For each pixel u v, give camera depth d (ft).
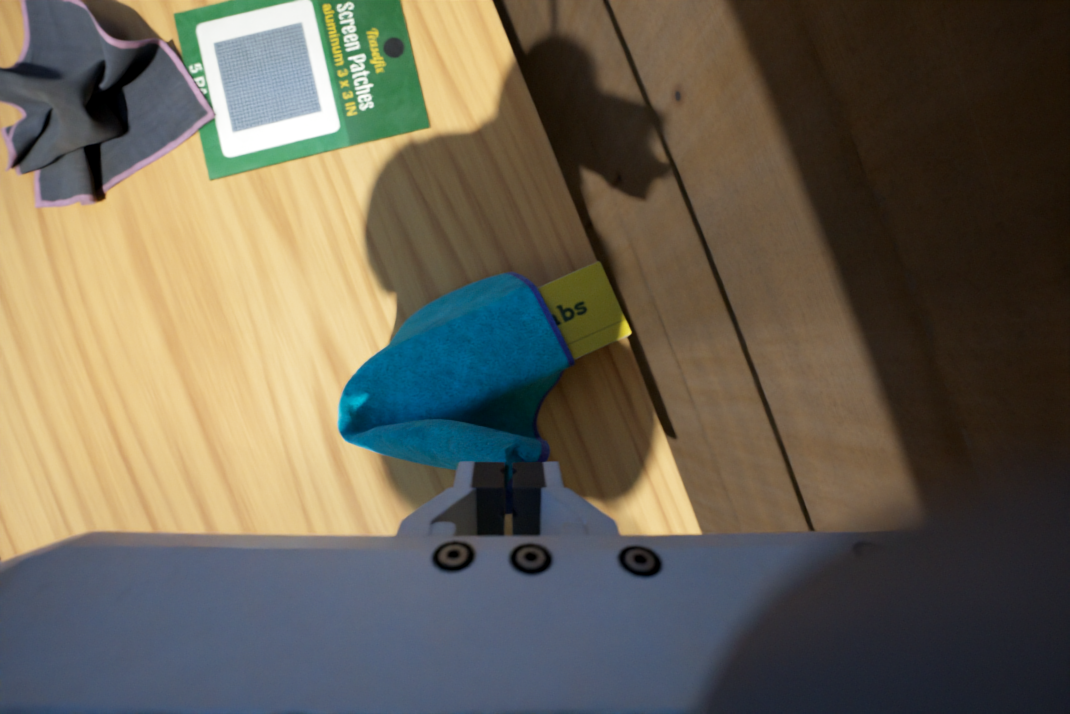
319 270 1.116
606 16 1.137
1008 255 0.475
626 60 1.130
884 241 0.641
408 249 1.124
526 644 0.225
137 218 1.101
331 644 0.223
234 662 0.212
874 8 0.506
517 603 0.250
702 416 1.485
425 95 1.125
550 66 1.647
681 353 1.462
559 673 0.211
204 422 1.107
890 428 0.750
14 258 1.090
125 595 0.248
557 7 1.357
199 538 0.297
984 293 0.510
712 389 1.356
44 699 0.192
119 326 1.099
